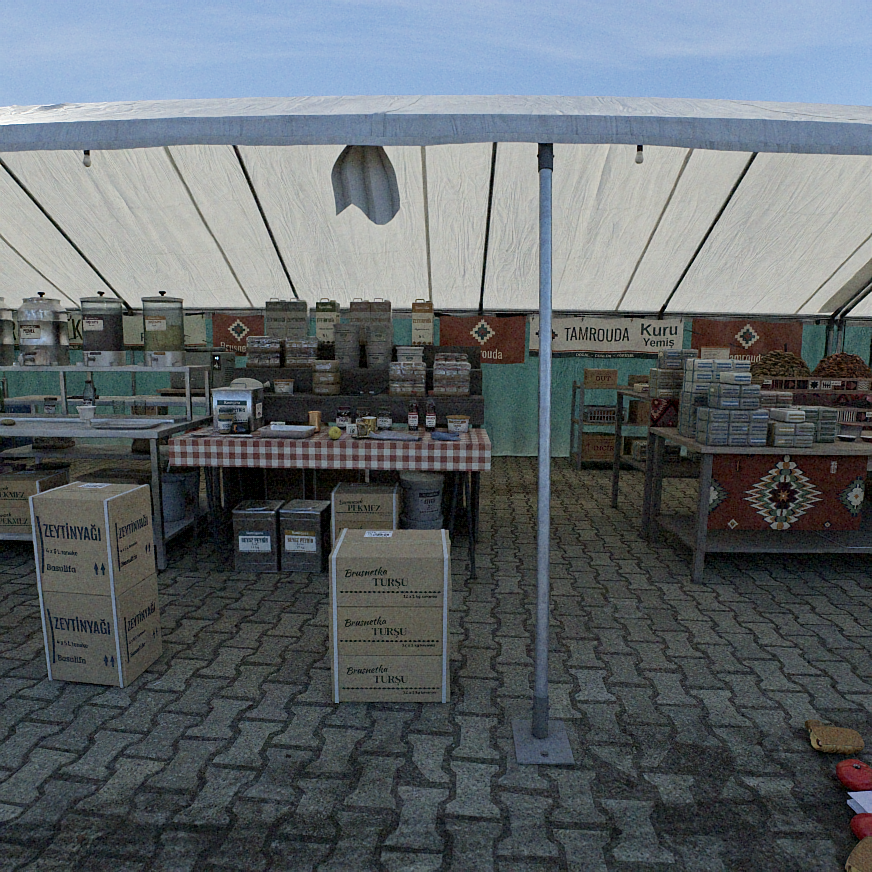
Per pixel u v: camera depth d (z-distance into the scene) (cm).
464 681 214.1
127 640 205.4
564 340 648.4
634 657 231.6
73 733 178.9
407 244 552.2
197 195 494.9
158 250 560.7
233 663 223.9
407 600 195.2
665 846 140.1
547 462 183.7
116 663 204.2
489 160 457.0
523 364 660.8
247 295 636.4
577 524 413.6
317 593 291.9
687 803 154.2
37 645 232.4
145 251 562.8
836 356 420.4
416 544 206.0
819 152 182.4
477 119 187.0
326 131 187.3
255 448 299.5
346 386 387.0
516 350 651.3
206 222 525.4
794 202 479.2
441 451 296.8
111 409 683.0
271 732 183.2
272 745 177.1
